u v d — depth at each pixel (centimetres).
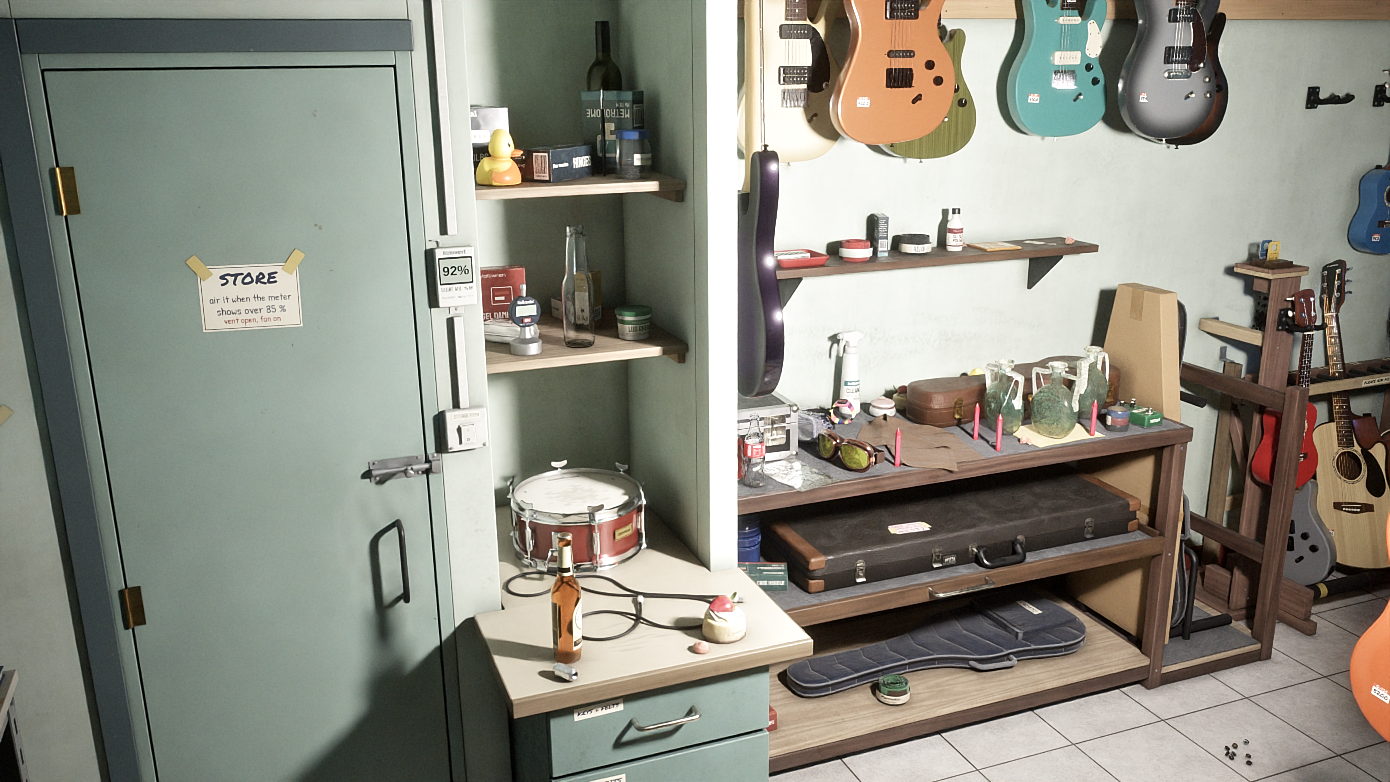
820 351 326.4
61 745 189.8
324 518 196.1
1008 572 300.2
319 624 200.6
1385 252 384.3
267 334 185.0
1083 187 345.5
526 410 258.2
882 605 287.6
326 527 196.6
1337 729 312.0
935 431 308.2
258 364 185.7
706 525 226.7
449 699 213.3
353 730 208.0
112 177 171.1
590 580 223.4
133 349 178.2
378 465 197.1
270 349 185.8
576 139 246.6
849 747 296.6
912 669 322.1
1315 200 381.7
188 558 189.4
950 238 321.6
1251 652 345.1
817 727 297.6
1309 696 328.1
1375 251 382.5
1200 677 338.7
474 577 209.3
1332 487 390.8
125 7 166.3
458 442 199.1
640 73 233.7
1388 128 385.5
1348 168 383.4
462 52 185.1
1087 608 364.5
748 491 268.5
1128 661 328.4
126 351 177.9
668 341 226.9
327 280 186.3
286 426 189.8
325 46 176.6
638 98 225.2
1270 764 296.9
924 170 323.8
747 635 201.4
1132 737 309.3
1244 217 372.1
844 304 325.4
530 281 250.9
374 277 188.9
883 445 299.3
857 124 277.4
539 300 252.8
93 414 178.3
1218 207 367.0
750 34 224.8
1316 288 392.2
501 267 235.4
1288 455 329.0
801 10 282.9
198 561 190.2
